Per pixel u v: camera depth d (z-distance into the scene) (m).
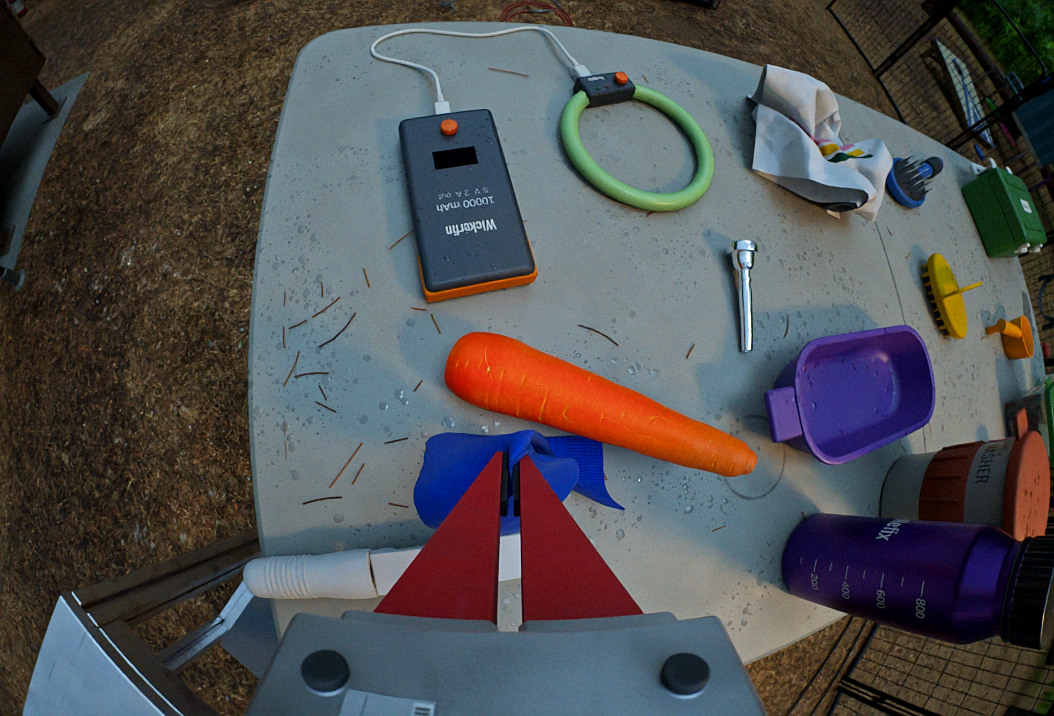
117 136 0.955
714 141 0.361
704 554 0.283
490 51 0.340
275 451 0.249
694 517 0.287
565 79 0.346
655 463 0.290
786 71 0.301
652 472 0.288
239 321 0.946
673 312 0.315
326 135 0.297
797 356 0.299
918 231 0.412
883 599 0.186
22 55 0.567
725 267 0.332
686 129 0.347
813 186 0.342
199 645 0.555
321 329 0.269
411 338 0.279
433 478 0.175
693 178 0.345
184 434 0.865
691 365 0.309
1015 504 0.173
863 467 0.323
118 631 0.216
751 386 0.315
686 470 0.293
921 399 0.314
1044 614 0.084
